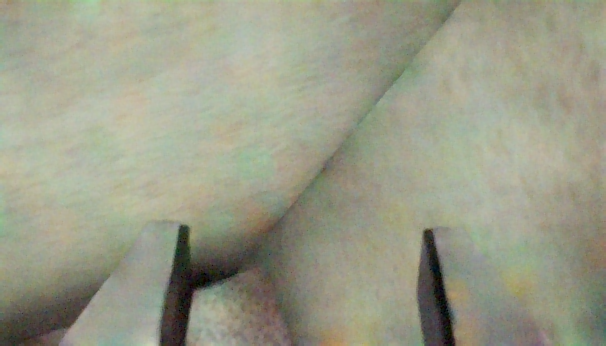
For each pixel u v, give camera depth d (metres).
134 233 0.305
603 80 0.168
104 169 0.231
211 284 0.388
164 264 0.169
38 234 0.266
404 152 0.251
